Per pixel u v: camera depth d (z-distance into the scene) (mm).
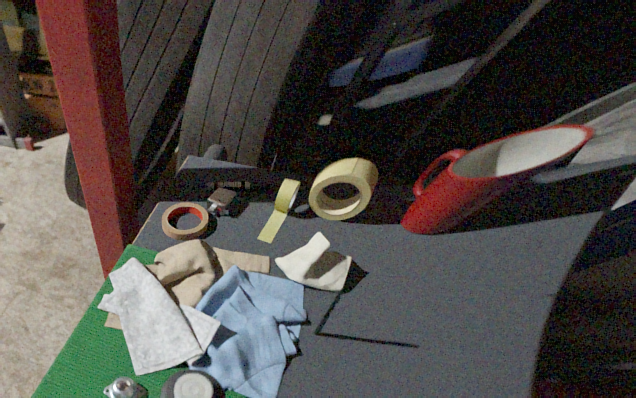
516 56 1860
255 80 1010
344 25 1422
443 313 624
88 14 583
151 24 1121
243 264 738
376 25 2054
